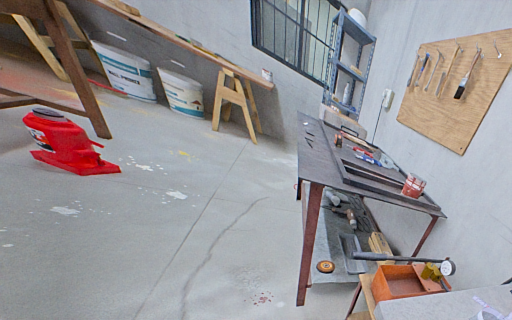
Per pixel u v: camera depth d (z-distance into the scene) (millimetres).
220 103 2002
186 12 1911
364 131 2261
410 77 1369
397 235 1543
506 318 374
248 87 2349
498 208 812
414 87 1400
